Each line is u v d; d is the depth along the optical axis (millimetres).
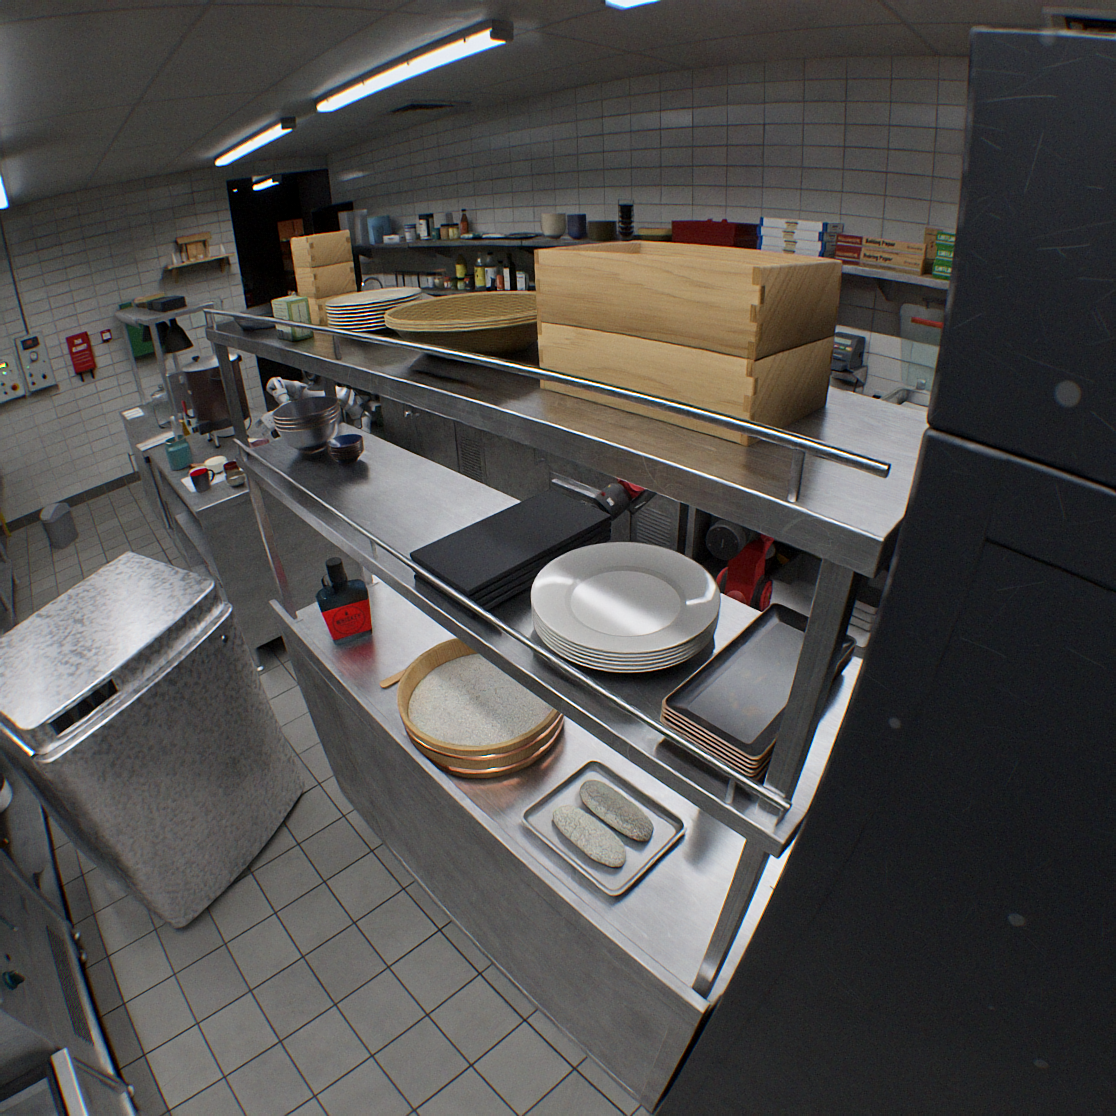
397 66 2151
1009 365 243
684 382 495
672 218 2977
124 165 3314
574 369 581
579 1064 1375
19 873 1375
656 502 2941
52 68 1283
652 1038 920
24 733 1195
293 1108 1241
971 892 356
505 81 2777
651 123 2798
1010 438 255
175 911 1621
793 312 457
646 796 1125
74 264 4002
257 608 2694
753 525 419
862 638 2472
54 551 3997
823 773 428
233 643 1775
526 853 976
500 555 874
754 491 409
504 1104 1284
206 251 4744
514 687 1337
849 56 1979
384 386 727
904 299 2307
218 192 4595
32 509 4426
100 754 1345
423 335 707
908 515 313
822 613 413
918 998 425
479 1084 1332
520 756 1195
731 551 1807
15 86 1305
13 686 1317
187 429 3190
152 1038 1354
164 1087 1233
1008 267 225
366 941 1706
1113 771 258
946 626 317
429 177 4212
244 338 1067
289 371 7479
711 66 2425
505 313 868
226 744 1761
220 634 1714
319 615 1695
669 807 1119
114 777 1390
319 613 1703
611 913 938
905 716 357
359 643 1584
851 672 699
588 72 2633
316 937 1709
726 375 463
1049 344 225
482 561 863
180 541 3590
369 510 1123
